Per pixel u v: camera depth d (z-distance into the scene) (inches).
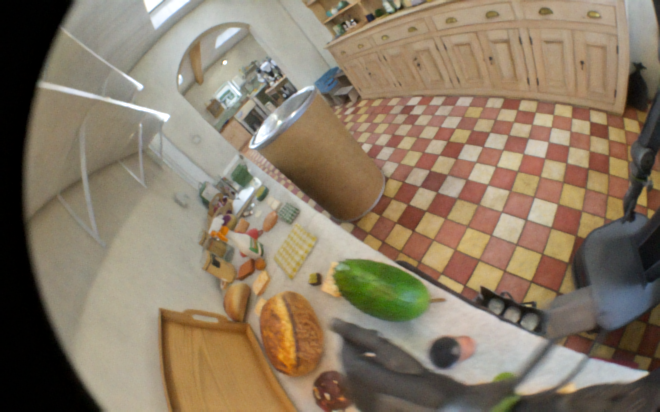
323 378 12.83
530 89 57.22
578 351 20.24
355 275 13.32
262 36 99.05
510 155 52.95
